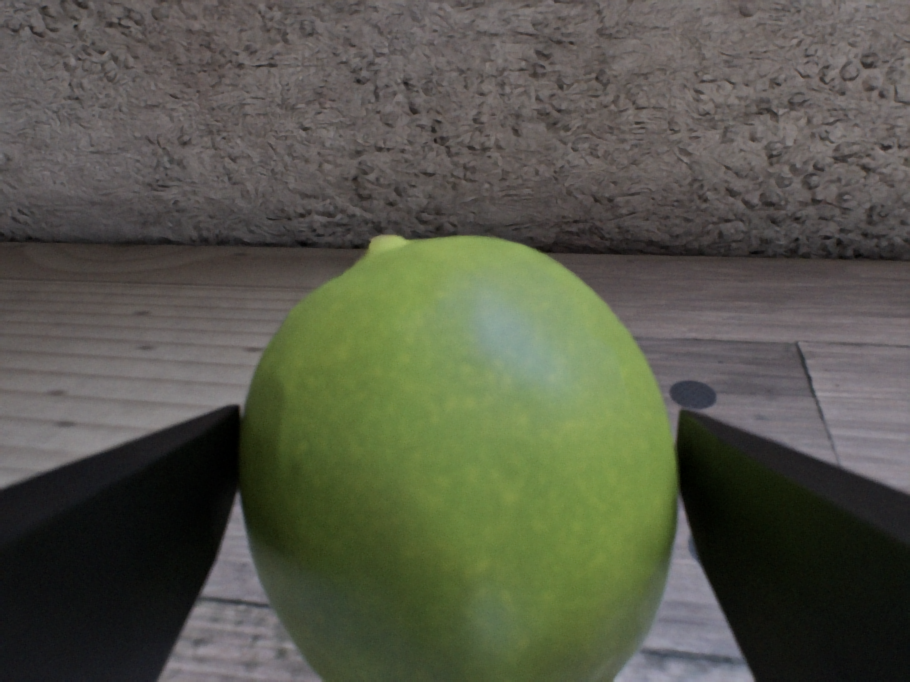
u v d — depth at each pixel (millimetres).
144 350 260
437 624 74
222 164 314
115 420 227
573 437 77
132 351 260
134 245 334
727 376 222
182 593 82
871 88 255
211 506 88
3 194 344
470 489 73
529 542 74
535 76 274
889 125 260
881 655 59
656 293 264
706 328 244
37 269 320
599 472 78
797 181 276
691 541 171
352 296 88
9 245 344
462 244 94
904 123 258
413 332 80
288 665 152
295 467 81
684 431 97
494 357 78
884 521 60
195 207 330
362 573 75
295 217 324
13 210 349
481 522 73
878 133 261
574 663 78
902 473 184
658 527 83
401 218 314
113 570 69
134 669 74
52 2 292
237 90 301
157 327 272
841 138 265
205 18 285
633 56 264
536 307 84
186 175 321
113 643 70
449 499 73
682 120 272
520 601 74
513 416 76
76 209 342
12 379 250
